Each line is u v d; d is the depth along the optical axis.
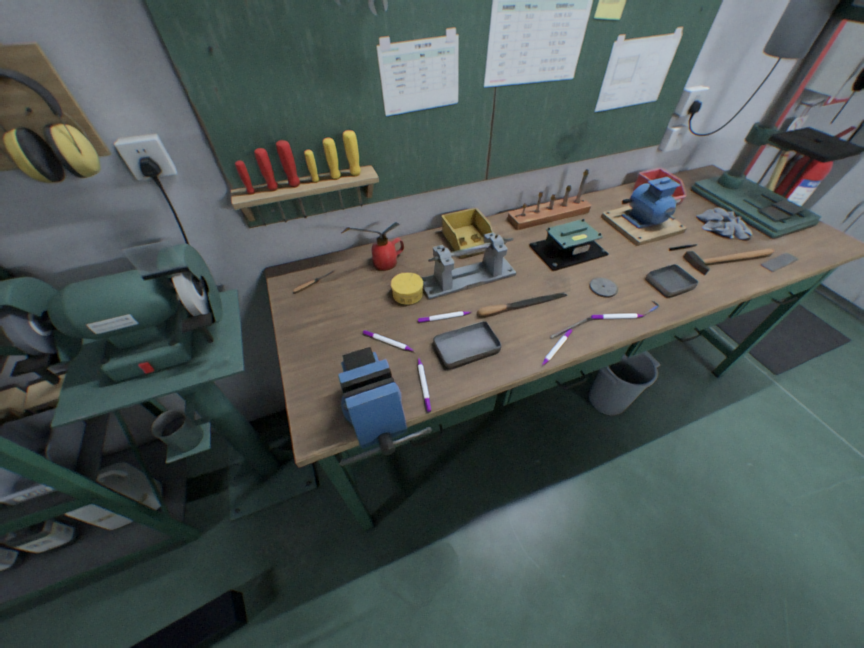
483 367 0.937
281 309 1.065
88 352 0.934
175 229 1.006
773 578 1.337
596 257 1.220
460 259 1.221
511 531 1.431
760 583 1.327
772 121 1.296
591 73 1.117
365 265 1.197
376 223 1.234
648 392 1.844
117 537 1.318
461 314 1.047
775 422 1.742
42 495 0.972
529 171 1.287
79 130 0.768
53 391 1.099
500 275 1.149
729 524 1.453
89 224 0.920
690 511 1.483
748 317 2.179
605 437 1.686
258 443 1.387
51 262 0.947
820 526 1.451
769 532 1.435
